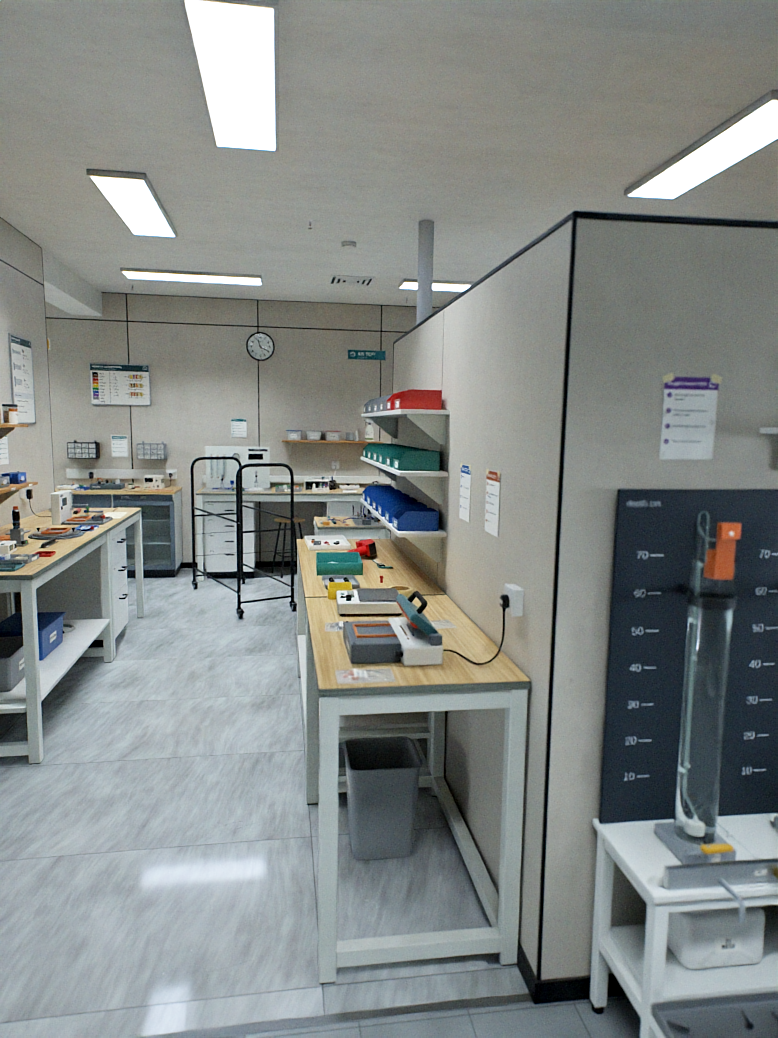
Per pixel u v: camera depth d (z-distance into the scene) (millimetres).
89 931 2277
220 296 7517
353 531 5679
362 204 4315
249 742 3614
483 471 2516
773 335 1865
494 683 2021
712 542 1870
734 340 1851
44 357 5602
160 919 2333
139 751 3503
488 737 2472
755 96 2887
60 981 2079
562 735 1931
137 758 3430
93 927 2295
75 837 2781
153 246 5447
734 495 1861
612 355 1808
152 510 7761
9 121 3246
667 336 1823
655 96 2888
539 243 1973
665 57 2591
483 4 1863
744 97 2895
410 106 2997
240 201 4304
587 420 1822
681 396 1849
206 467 7529
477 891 2412
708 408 1865
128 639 5292
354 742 2836
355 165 3676
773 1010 1704
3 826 2854
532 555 2033
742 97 2895
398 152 3494
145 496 7230
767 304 1851
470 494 2685
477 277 6345
